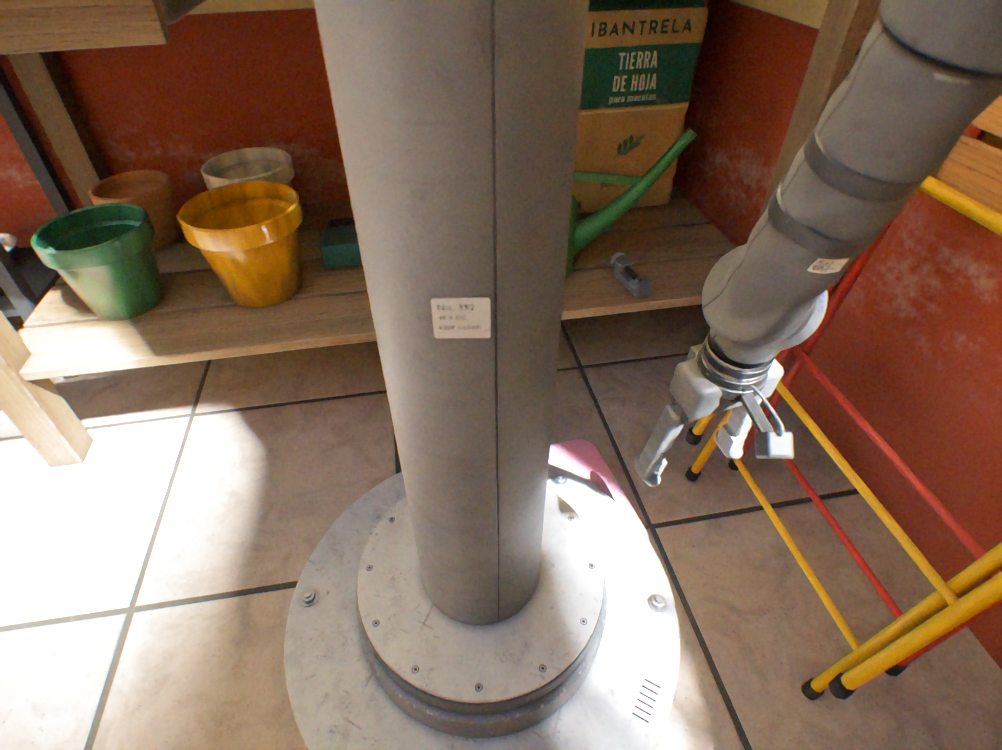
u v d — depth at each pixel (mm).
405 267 342
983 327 714
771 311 437
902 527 881
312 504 955
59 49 621
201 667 754
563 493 910
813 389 1053
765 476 992
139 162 1242
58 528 919
